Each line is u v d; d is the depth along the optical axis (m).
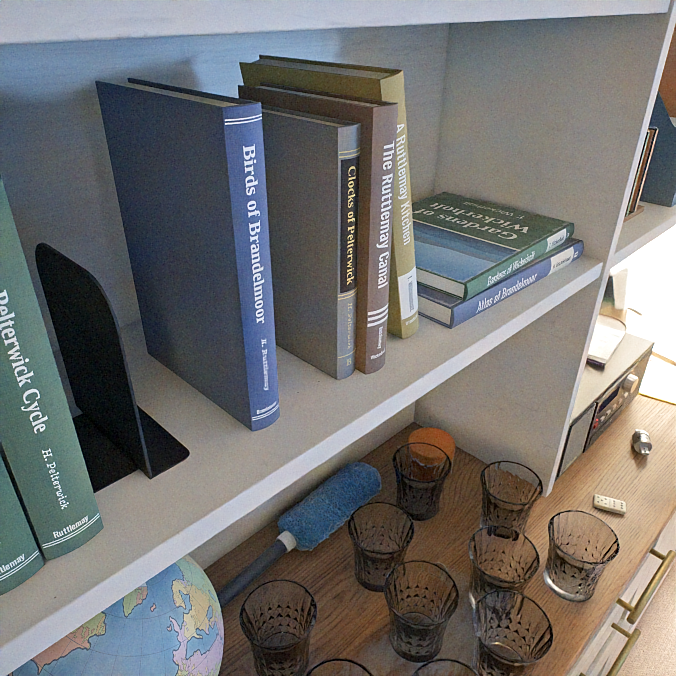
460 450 1.060
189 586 0.542
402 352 0.556
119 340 0.351
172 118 0.373
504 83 0.757
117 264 0.569
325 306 0.488
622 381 1.038
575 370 0.836
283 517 0.873
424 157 0.851
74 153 0.503
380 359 0.525
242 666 0.719
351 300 0.482
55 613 0.322
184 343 0.484
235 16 0.267
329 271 0.468
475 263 0.628
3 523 0.314
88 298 0.362
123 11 0.233
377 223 0.452
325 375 0.522
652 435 1.098
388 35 0.712
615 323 1.247
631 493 0.971
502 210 0.782
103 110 0.437
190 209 0.398
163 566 0.369
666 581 1.750
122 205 0.473
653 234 0.859
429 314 0.613
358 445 1.017
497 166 0.807
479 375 0.968
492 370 0.944
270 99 0.479
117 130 0.432
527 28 0.711
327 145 0.419
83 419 0.465
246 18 0.271
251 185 0.362
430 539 0.887
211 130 0.348
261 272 0.395
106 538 0.365
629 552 0.868
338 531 0.900
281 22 0.285
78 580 0.339
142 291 0.507
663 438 1.091
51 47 0.461
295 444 0.442
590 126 0.700
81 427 0.456
